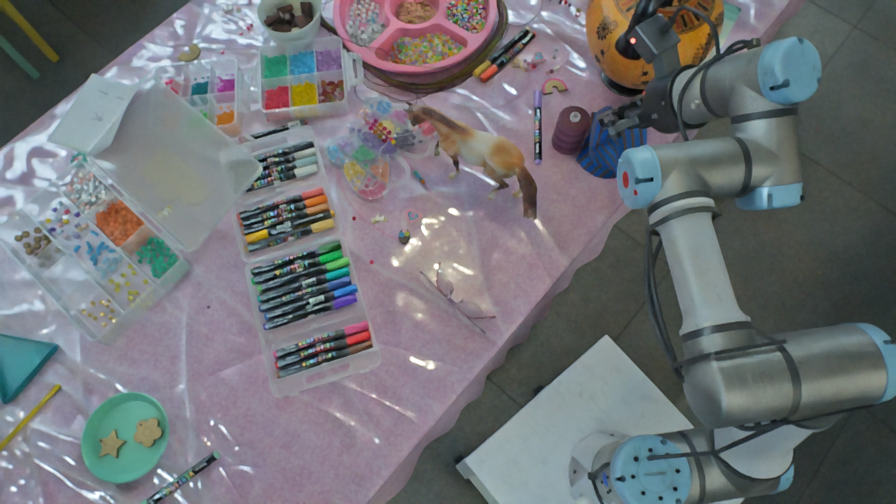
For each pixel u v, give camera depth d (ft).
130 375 2.645
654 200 1.823
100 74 3.268
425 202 2.947
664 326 1.765
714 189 1.830
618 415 2.866
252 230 2.855
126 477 2.453
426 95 3.174
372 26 3.288
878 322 5.210
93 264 2.811
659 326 1.835
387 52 3.278
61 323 2.738
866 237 5.515
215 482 2.474
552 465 2.786
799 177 1.834
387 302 2.758
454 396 2.599
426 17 3.321
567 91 3.184
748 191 1.862
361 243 2.870
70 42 6.492
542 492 2.742
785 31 6.432
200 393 2.612
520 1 3.422
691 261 1.729
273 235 2.859
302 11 3.311
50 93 6.238
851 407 1.628
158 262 2.800
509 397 5.015
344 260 2.786
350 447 2.521
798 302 5.288
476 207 2.934
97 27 6.566
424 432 2.545
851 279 5.363
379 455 2.508
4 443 2.522
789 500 4.680
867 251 5.463
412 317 2.730
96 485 2.473
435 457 4.841
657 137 3.072
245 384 2.625
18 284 2.812
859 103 6.075
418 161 3.034
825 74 6.214
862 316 5.233
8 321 2.744
